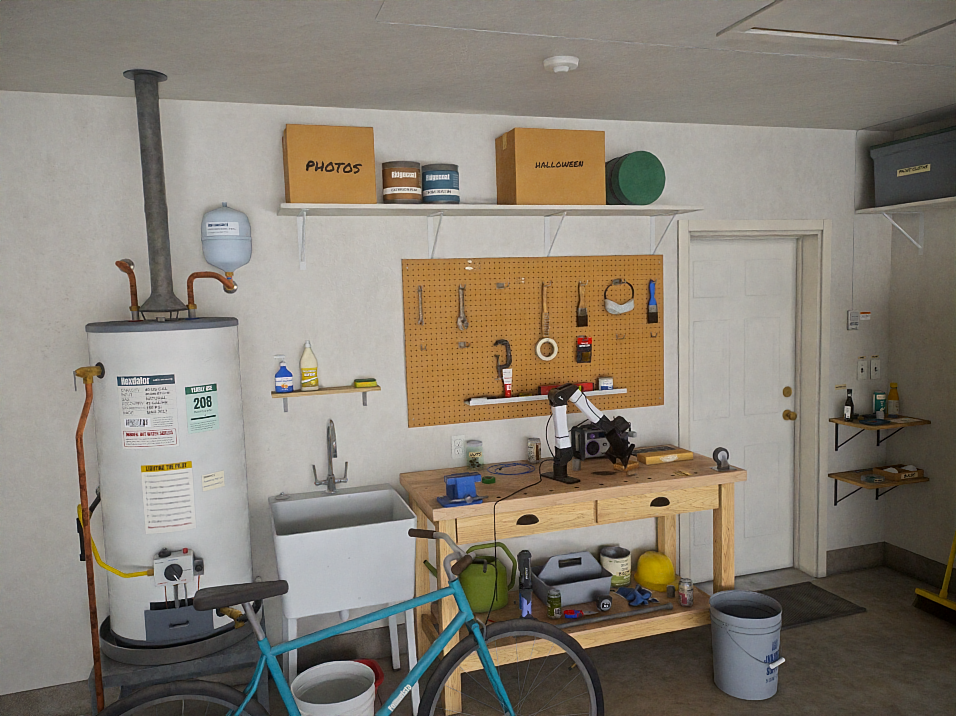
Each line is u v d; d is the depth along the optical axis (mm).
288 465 3389
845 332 4328
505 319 3633
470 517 3065
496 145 3537
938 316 4114
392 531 2946
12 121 2941
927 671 3342
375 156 3394
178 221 3158
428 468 3601
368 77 2871
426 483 3350
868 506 4494
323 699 2830
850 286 4310
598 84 3073
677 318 3967
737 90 3249
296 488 3410
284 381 3268
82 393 3100
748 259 4260
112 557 2729
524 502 3074
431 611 3544
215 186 3192
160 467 2644
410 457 3568
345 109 3335
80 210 3040
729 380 4287
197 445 2695
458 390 3588
